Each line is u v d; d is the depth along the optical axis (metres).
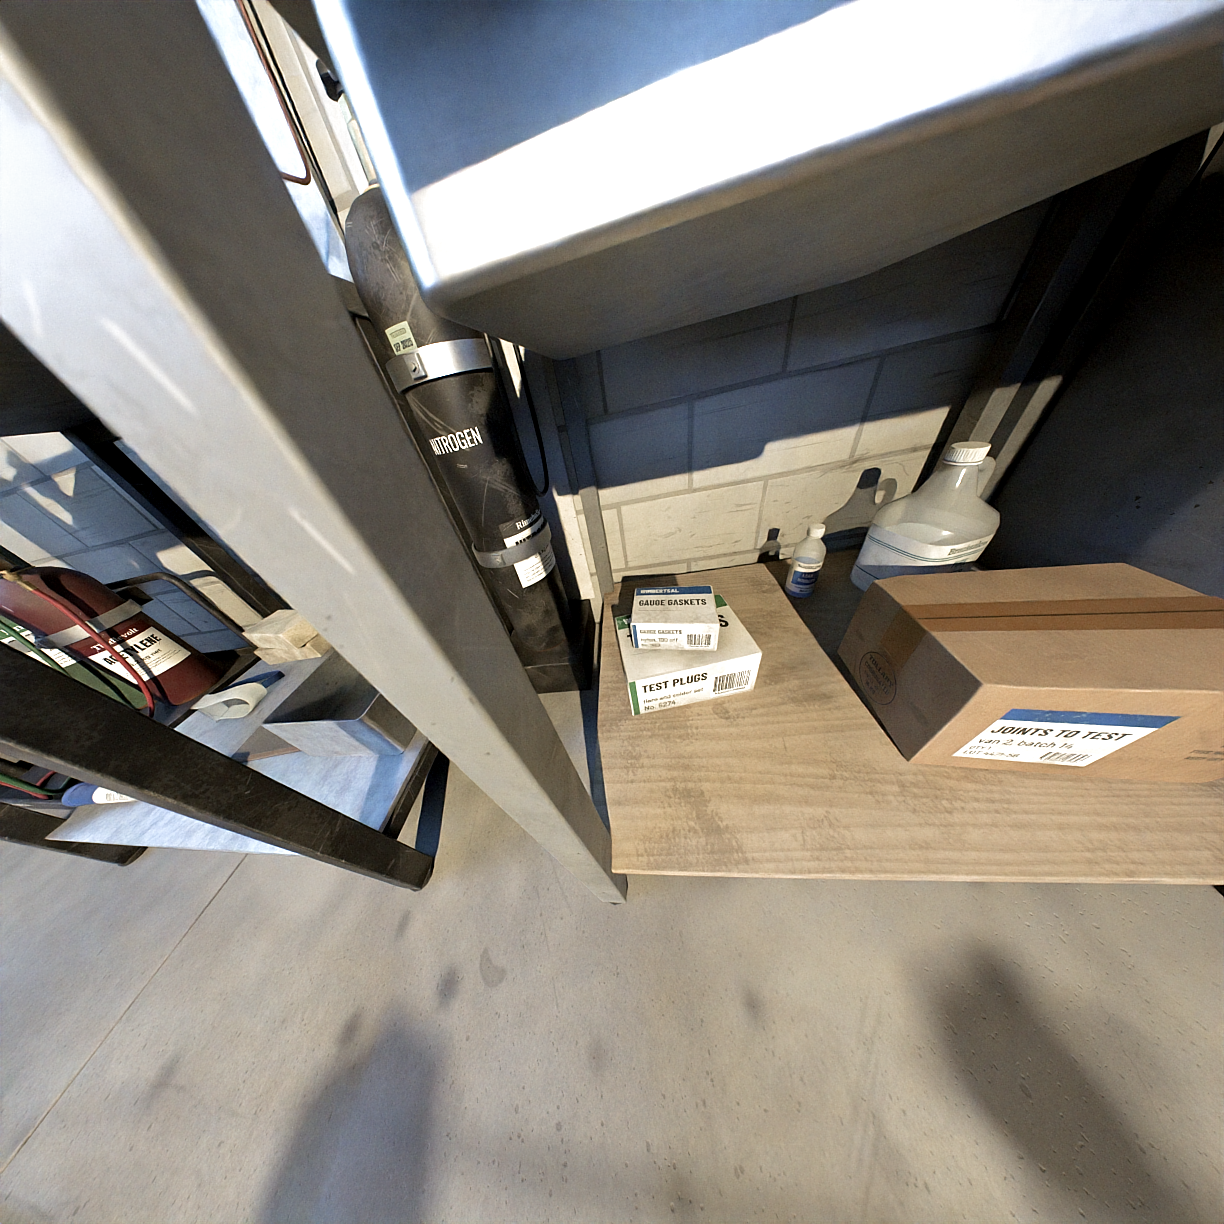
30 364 0.373
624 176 0.094
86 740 0.215
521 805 0.187
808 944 0.377
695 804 0.385
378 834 0.435
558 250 0.106
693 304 0.254
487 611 0.133
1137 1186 0.238
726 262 0.161
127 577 1.005
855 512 0.717
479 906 0.476
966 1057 0.297
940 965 0.343
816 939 0.379
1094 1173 0.245
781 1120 0.292
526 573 0.623
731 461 0.664
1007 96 0.082
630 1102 0.317
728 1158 0.283
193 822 0.521
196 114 0.050
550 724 0.198
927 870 0.295
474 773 0.159
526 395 0.585
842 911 0.393
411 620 0.089
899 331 0.515
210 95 0.052
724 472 0.679
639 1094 0.319
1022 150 0.112
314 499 0.066
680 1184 0.278
